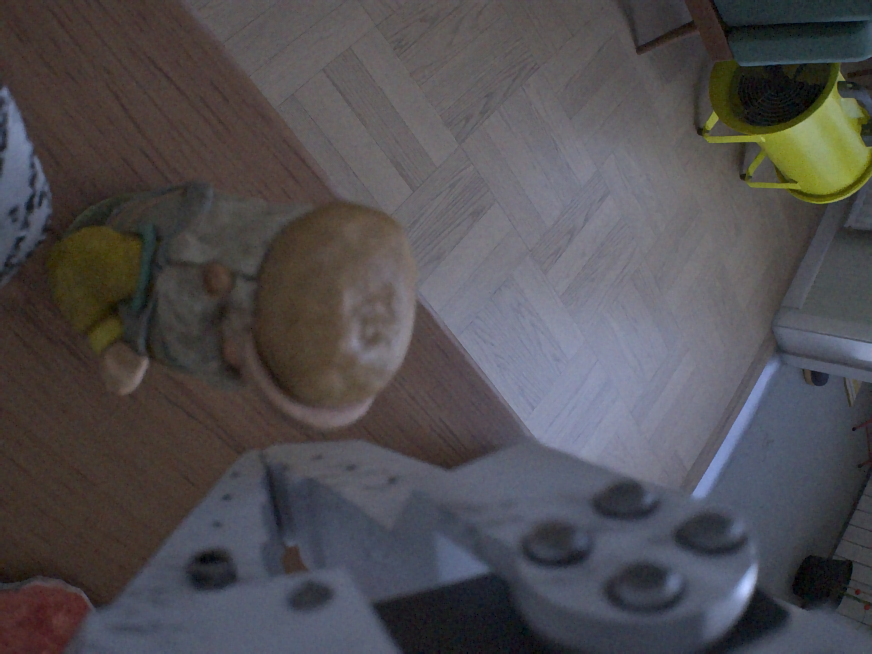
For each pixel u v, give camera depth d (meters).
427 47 1.128
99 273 0.104
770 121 1.484
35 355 0.181
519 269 1.328
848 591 2.653
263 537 0.082
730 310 1.837
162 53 0.190
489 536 0.059
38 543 0.187
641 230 1.538
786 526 2.400
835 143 1.420
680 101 1.571
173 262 0.094
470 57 1.184
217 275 0.090
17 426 0.180
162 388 0.208
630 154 1.480
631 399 1.609
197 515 0.091
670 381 1.700
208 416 0.219
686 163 1.615
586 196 1.412
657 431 1.700
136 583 0.071
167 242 0.102
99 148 0.184
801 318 1.937
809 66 1.530
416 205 1.166
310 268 0.083
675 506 0.060
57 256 0.108
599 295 1.481
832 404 2.491
